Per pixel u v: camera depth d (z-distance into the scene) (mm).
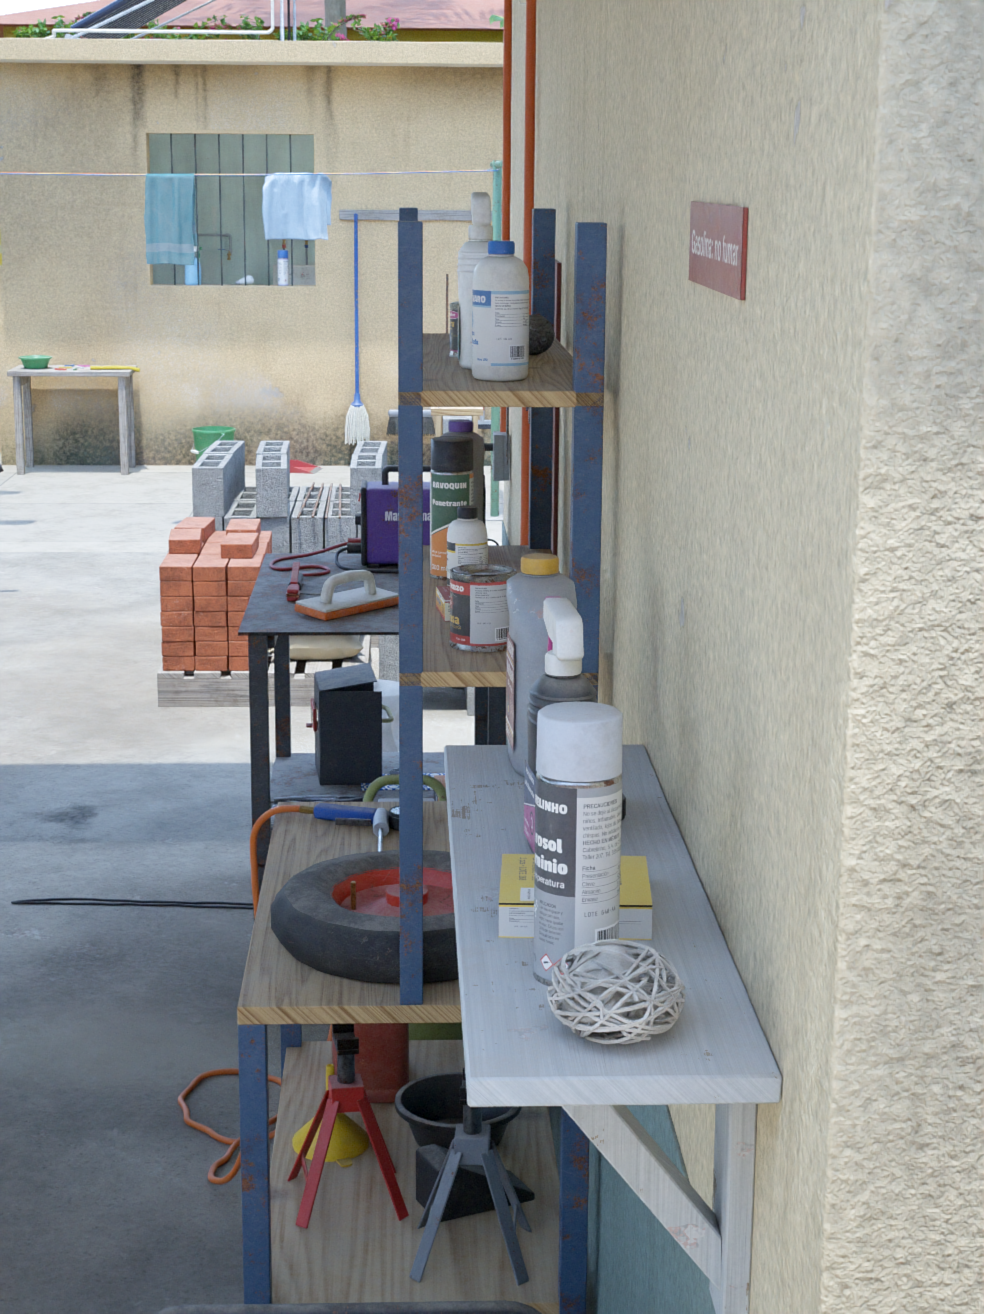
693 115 1899
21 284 12704
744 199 1617
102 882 5435
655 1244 2175
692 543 1913
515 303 2622
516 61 4860
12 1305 3417
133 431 12843
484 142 12625
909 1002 1286
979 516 1219
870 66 1180
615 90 2596
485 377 2645
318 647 7324
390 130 12586
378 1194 3126
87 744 6728
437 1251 2963
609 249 2677
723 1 1720
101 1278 3502
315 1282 2878
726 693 1713
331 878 2961
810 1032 1361
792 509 1420
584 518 2578
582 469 2564
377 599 4718
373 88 12527
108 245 12673
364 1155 3249
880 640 1233
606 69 2711
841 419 1260
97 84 12457
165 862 5595
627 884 1752
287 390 12916
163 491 11958
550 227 3344
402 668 2612
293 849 3332
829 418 1296
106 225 12645
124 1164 3903
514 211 4963
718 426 1753
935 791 1256
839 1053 1292
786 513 1442
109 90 12467
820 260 1322
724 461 1721
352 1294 2848
